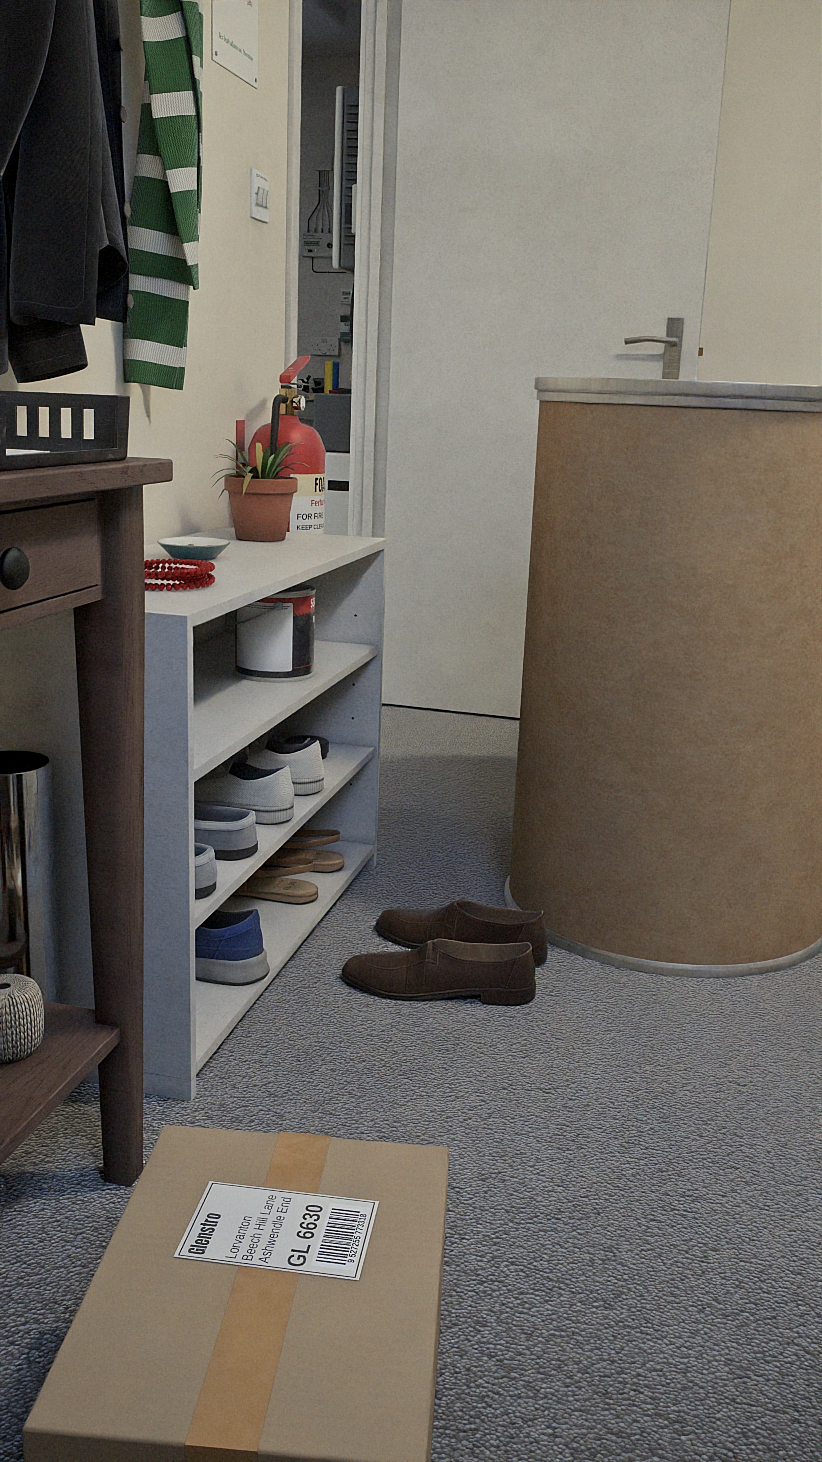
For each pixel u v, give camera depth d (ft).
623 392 5.885
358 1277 3.195
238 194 7.370
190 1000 5.011
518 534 10.945
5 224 4.719
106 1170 4.574
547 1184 4.681
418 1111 5.125
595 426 6.041
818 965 6.612
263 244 7.828
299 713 7.600
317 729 7.597
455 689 11.452
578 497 6.192
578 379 6.048
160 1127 4.944
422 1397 2.823
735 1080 5.454
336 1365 2.906
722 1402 3.685
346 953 6.537
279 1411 2.768
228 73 7.061
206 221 6.977
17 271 4.572
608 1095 5.298
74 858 4.982
